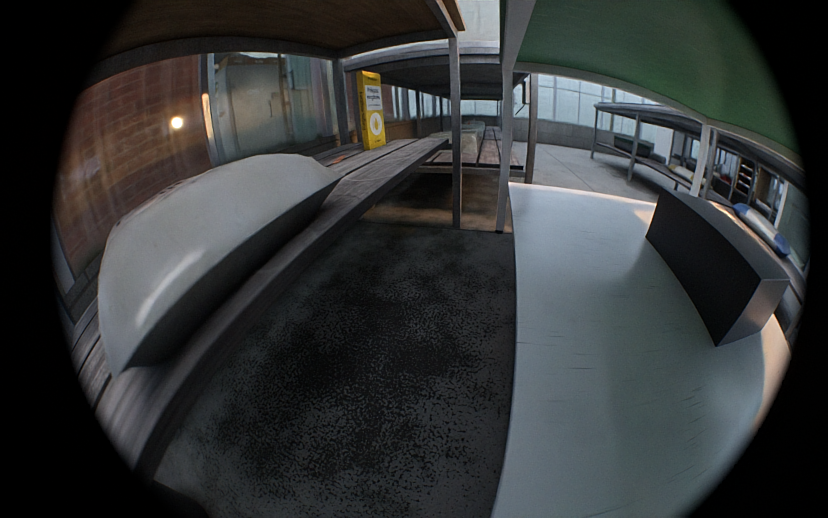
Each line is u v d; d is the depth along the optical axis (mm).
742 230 177
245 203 140
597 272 383
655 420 121
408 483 245
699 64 122
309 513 153
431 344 531
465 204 1276
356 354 504
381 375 456
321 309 635
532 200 712
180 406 52
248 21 269
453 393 414
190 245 92
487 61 776
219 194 121
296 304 648
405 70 1078
